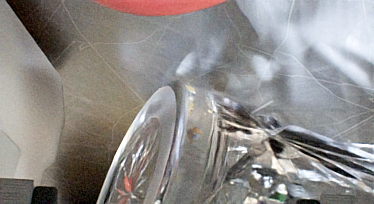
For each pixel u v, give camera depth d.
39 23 0.269
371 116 0.279
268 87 0.276
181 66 0.275
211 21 0.250
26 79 0.257
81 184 0.376
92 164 0.355
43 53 0.273
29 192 0.070
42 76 0.268
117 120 0.316
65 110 0.318
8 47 0.247
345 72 0.260
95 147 0.340
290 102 0.281
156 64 0.277
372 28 0.238
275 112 0.289
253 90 0.279
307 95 0.276
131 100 0.301
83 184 0.376
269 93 0.279
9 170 0.253
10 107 0.250
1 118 0.248
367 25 0.238
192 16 0.250
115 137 0.329
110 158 0.347
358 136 0.292
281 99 0.281
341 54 0.252
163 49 0.268
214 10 0.245
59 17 0.264
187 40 0.261
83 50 0.278
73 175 0.369
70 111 0.317
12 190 0.070
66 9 0.259
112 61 0.281
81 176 0.368
